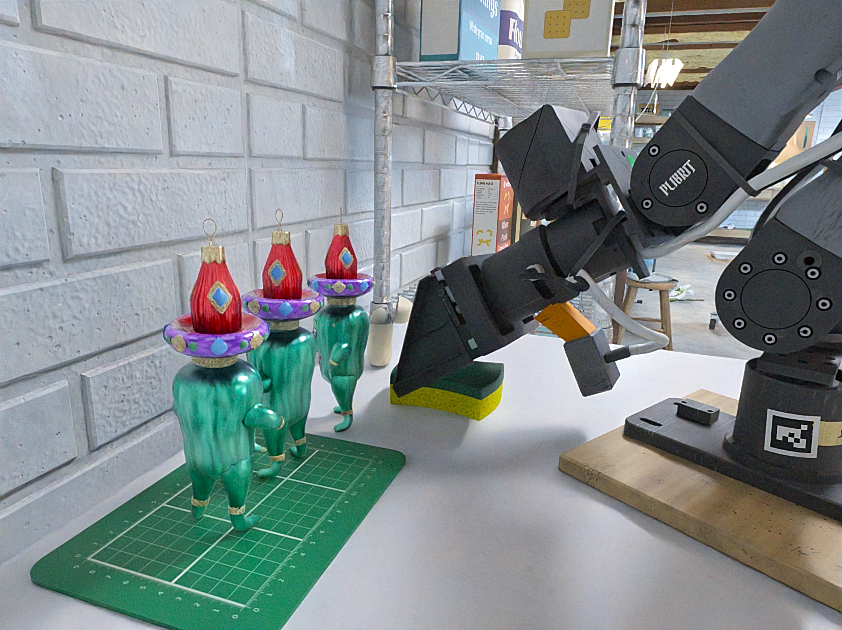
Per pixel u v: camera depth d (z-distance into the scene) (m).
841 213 0.302
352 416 0.434
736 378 0.568
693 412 0.414
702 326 4.069
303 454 0.382
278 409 0.346
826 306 0.315
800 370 0.328
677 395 0.521
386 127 0.795
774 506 0.328
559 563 0.294
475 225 1.198
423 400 0.477
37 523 0.416
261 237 0.648
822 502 0.320
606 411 0.481
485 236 1.196
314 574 0.277
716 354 3.449
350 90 0.803
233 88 0.575
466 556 0.297
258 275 0.644
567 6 0.731
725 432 0.383
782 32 0.307
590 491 0.361
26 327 0.392
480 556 0.298
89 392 0.447
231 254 0.593
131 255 0.476
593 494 0.358
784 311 0.329
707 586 0.281
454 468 0.384
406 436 0.427
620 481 0.349
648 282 3.210
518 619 0.257
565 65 0.764
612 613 0.262
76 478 0.444
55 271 0.413
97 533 0.303
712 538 0.307
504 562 0.294
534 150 0.406
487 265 0.442
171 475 0.360
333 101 0.770
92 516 0.321
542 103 1.241
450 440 0.422
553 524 0.326
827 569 0.276
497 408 0.481
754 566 0.292
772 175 0.318
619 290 3.023
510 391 0.518
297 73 0.672
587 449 0.388
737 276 0.341
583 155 0.395
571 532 0.320
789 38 0.306
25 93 0.374
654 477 0.355
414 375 0.458
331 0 0.728
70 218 0.414
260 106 0.612
